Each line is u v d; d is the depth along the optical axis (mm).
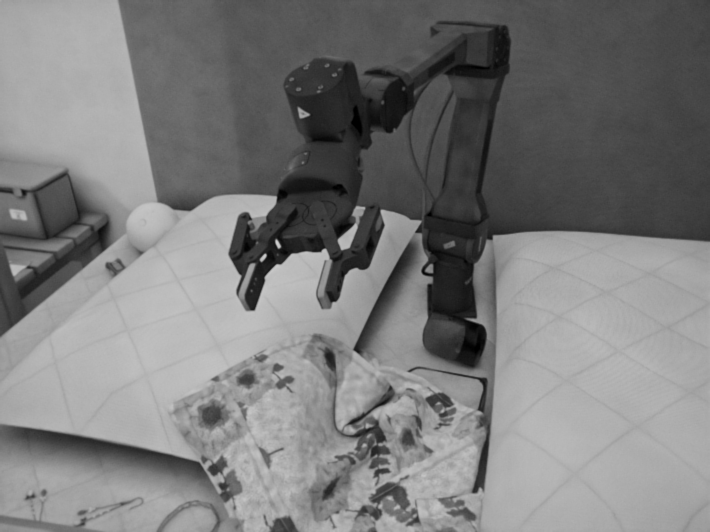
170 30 1269
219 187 1414
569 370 766
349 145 652
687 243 1036
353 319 936
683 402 715
